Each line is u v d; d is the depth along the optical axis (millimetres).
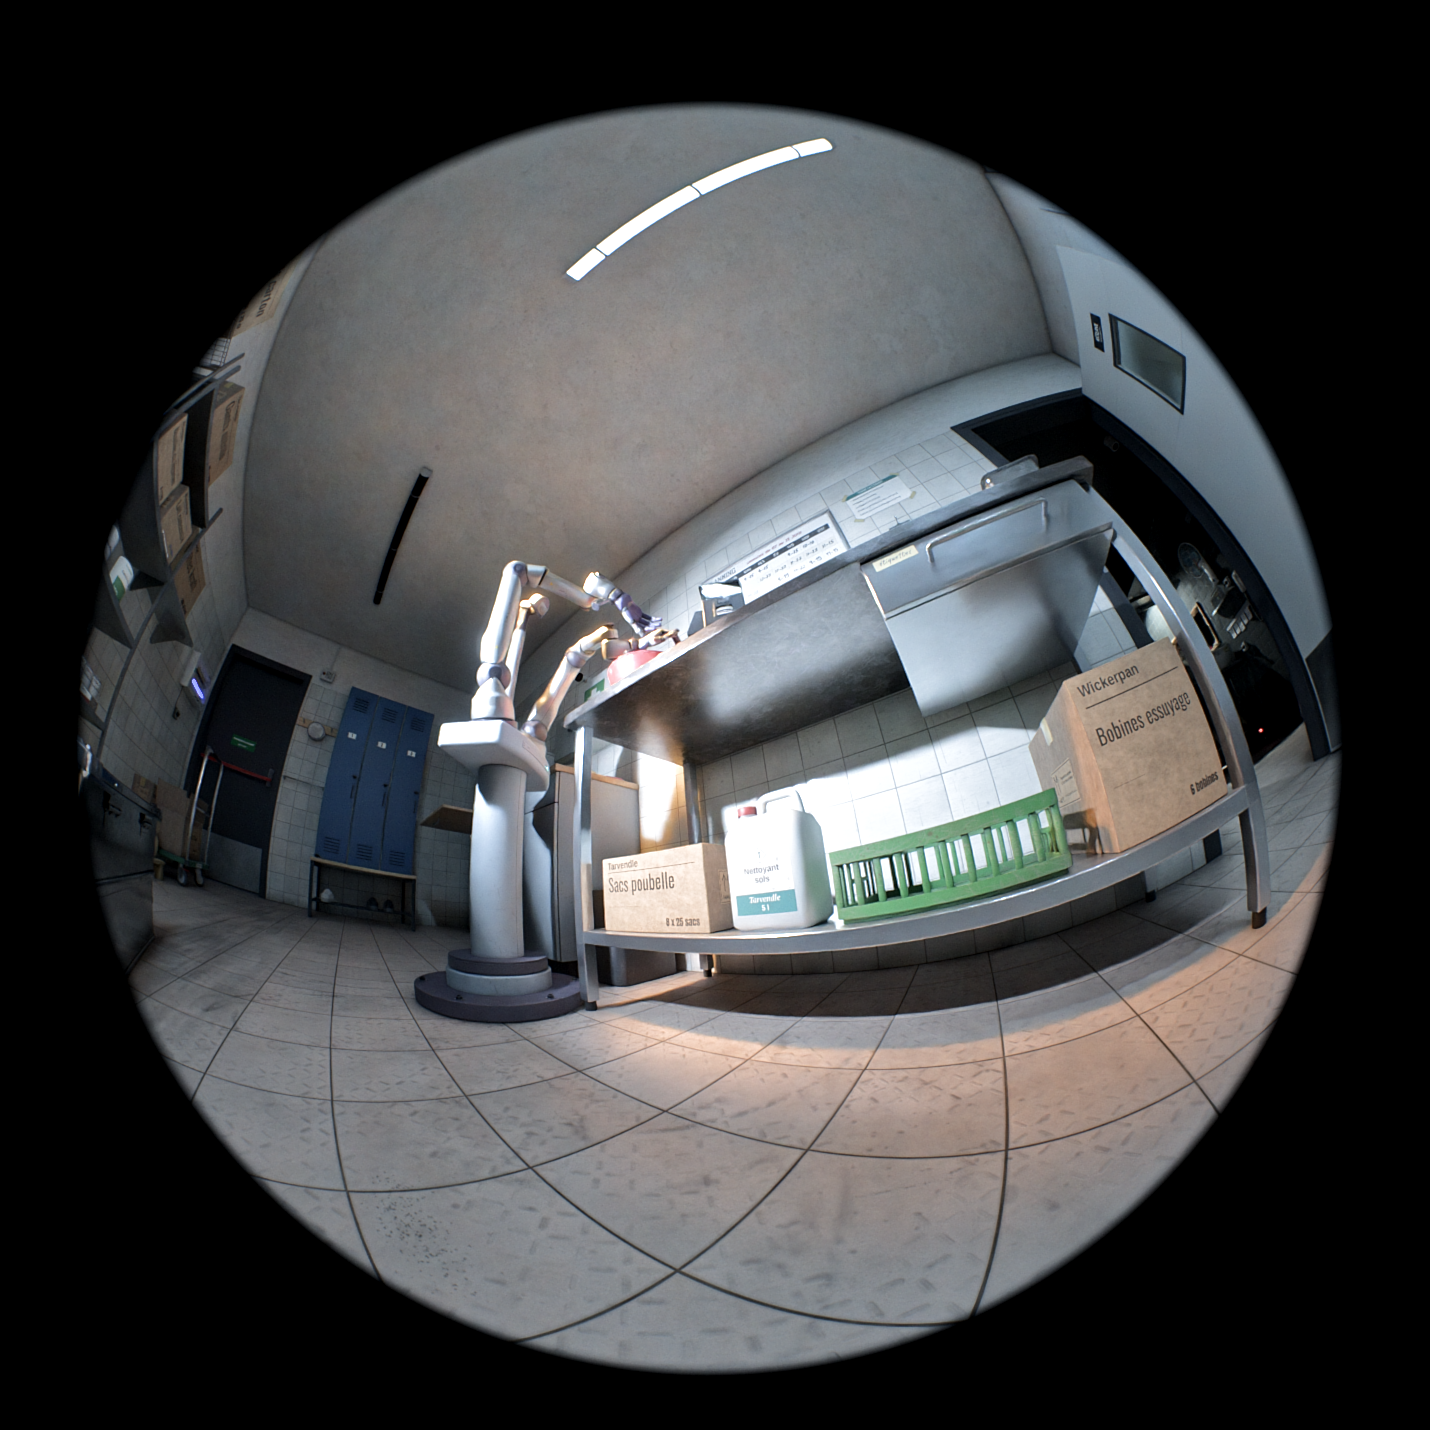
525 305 795
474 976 726
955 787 954
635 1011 820
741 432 1691
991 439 1122
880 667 991
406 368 841
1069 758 455
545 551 2317
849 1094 326
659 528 2300
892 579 588
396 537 1777
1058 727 478
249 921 655
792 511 1684
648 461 1821
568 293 800
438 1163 134
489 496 1802
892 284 738
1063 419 846
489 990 722
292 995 339
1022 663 747
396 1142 134
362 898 2177
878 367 1240
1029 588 500
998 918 376
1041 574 463
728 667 939
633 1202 154
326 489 1218
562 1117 299
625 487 1968
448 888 2925
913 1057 374
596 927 1230
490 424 1369
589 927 911
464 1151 172
